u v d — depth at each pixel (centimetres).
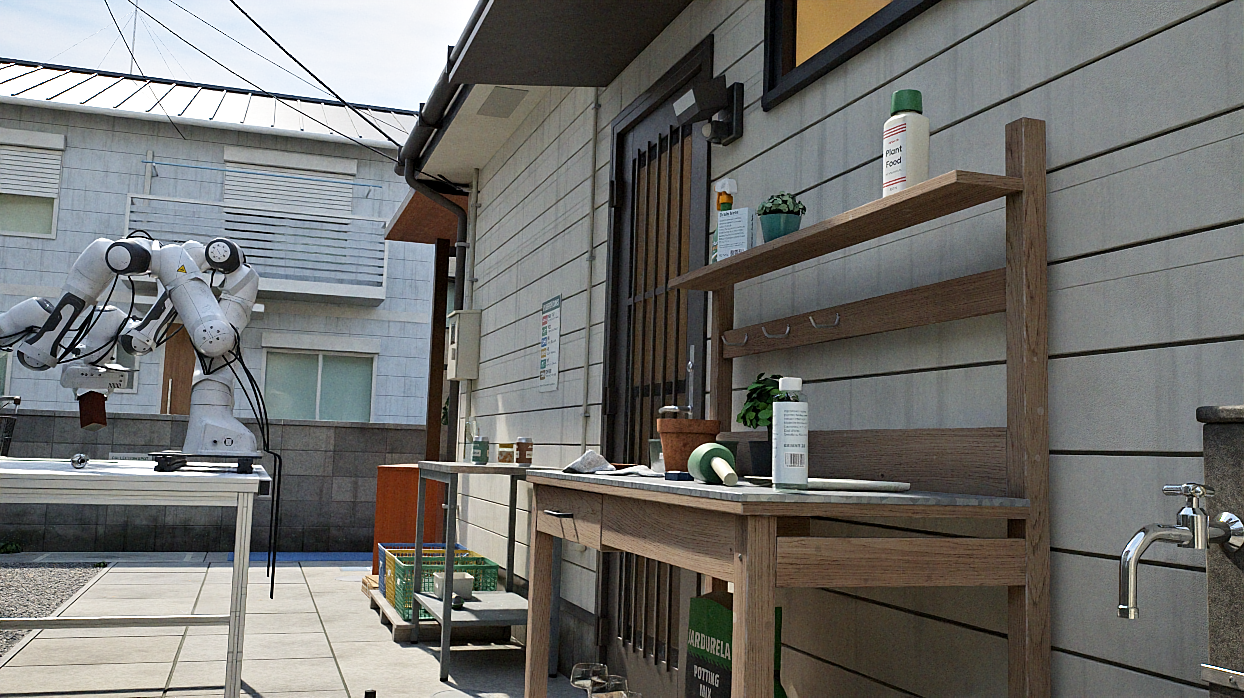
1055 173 173.6
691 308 320.4
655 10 337.8
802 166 256.6
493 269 595.9
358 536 867.7
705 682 218.0
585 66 386.9
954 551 159.5
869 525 220.5
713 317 282.4
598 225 411.8
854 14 246.3
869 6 240.2
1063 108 172.9
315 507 859.2
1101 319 162.1
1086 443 163.4
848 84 238.4
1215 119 144.8
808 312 236.7
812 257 231.7
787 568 150.6
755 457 216.4
